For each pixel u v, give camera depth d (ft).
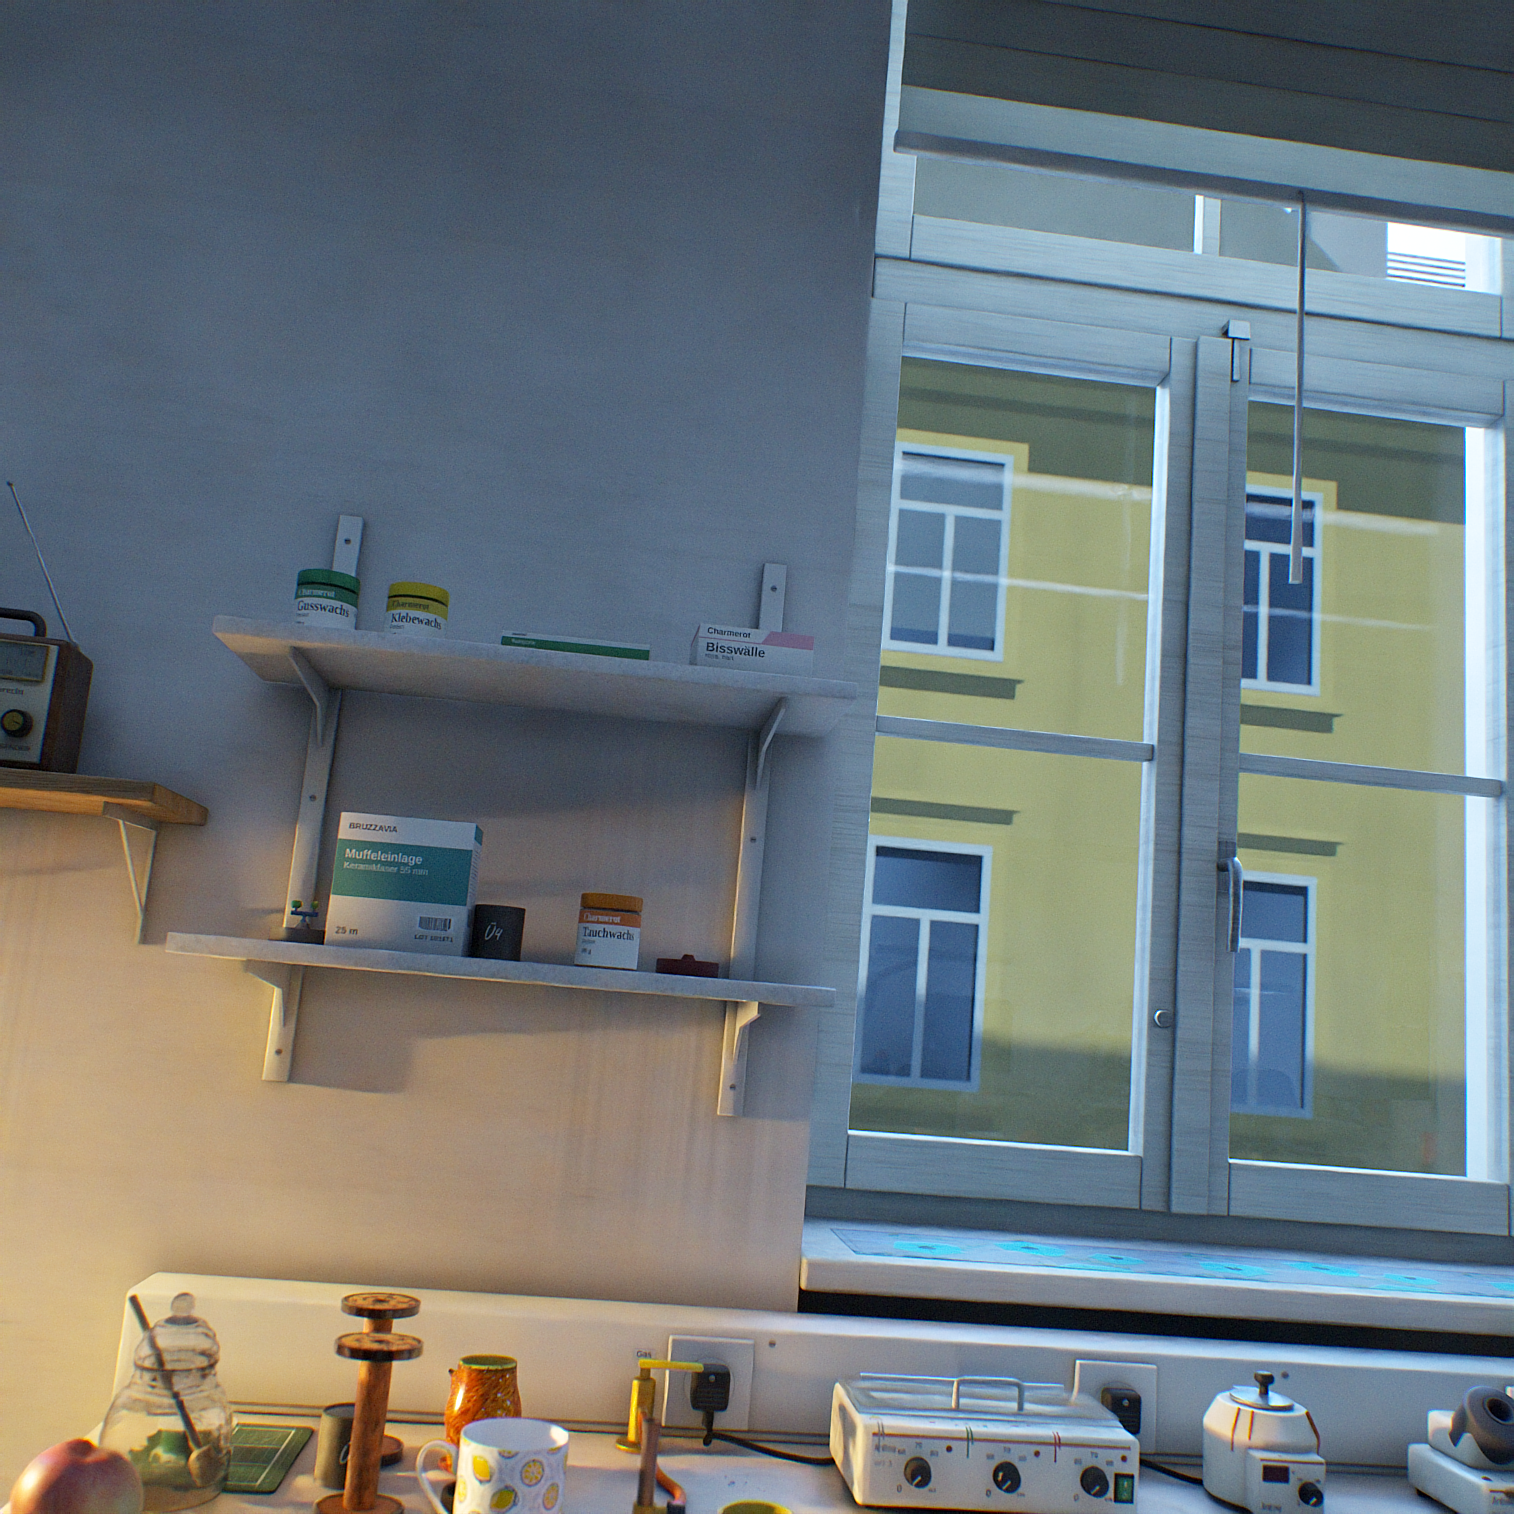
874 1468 4.108
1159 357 6.962
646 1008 5.246
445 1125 5.104
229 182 5.574
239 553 5.349
